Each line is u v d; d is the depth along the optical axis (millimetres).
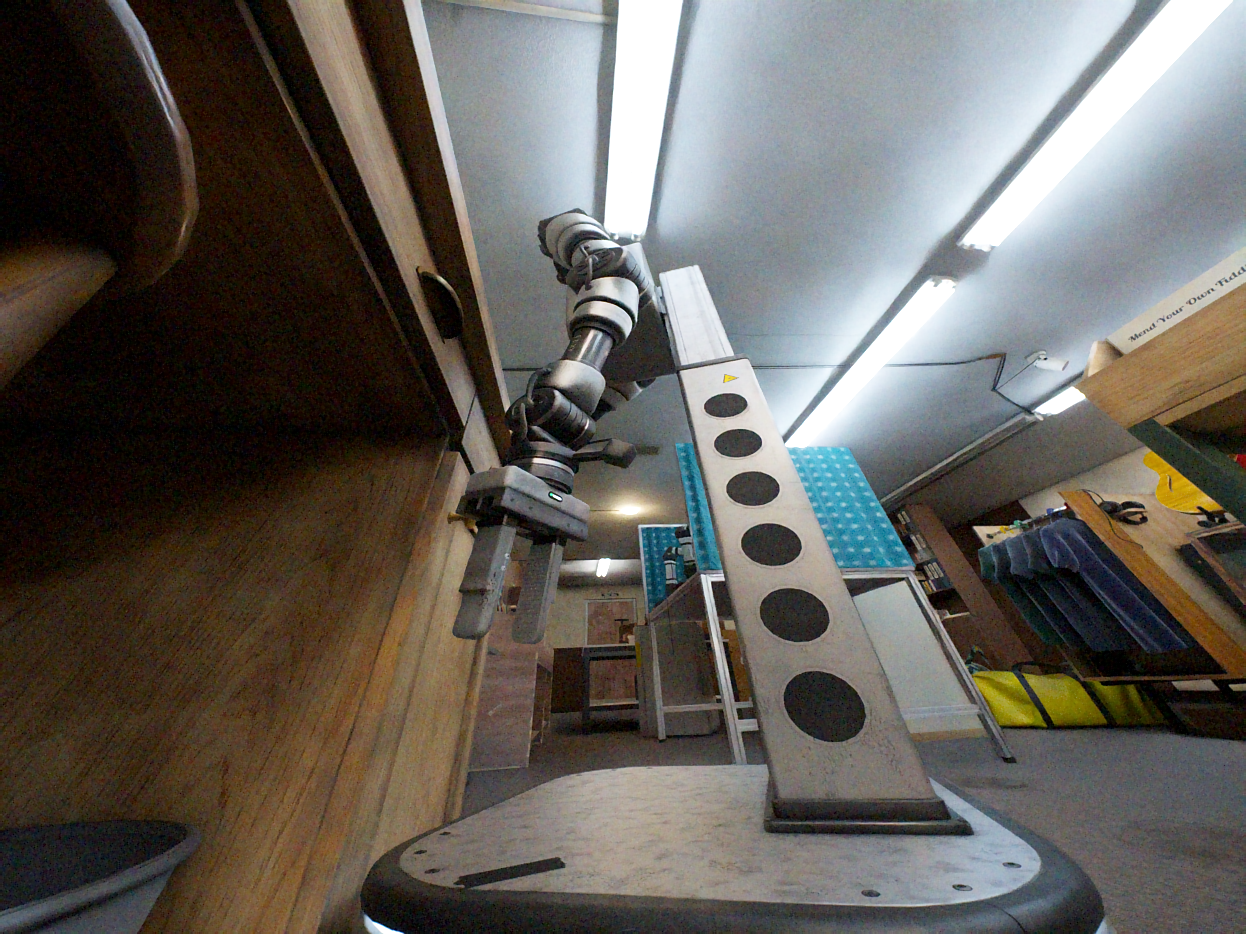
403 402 487
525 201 1471
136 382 436
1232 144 1416
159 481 461
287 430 526
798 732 336
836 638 374
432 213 396
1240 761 1373
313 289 348
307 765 312
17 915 155
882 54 1166
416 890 238
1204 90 1276
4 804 282
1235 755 1457
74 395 450
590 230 684
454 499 523
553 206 1490
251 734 321
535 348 2105
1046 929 184
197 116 243
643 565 3361
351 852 299
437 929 216
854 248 1694
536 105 1231
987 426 3003
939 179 1471
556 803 402
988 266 1801
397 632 383
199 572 399
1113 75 1199
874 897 203
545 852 282
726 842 282
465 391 559
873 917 189
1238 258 676
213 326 377
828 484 2336
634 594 7686
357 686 349
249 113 243
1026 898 197
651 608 3169
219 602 383
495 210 1493
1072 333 2194
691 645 3078
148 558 403
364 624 383
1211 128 1370
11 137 147
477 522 365
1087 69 1217
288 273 334
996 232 1617
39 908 160
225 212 291
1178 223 1665
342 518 453
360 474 495
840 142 1354
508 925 211
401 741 402
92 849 265
